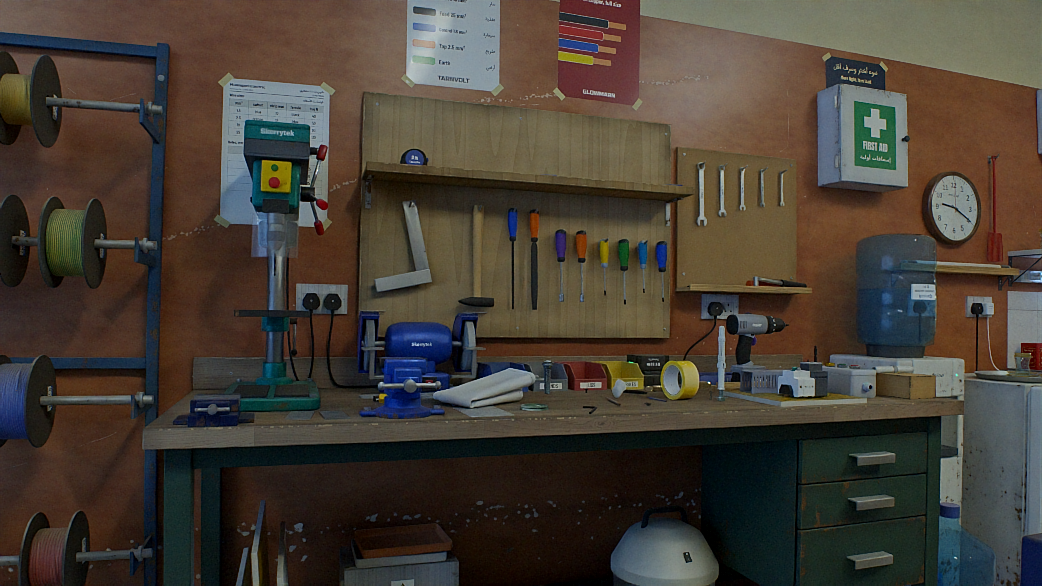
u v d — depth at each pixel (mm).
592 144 2314
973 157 2889
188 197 1960
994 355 2907
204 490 1901
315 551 2050
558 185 2134
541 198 2255
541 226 2254
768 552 1917
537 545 2263
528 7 2285
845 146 2522
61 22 1864
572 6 2332
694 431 1714
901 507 1909
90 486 1869
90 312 1878
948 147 2845
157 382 1897
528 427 1525
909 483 1919
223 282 1986
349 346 2092
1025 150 2990
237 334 1995
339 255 2087
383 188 2101
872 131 2562
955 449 2356
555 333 2262
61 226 1592
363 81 2117
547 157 2264
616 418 1590
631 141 2358
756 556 1966
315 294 2034
